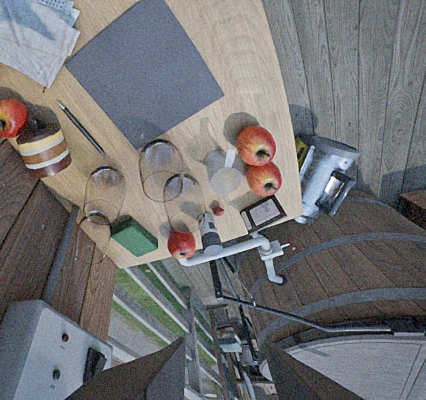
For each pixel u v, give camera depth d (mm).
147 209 547
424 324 753
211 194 505
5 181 443
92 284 551
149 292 1484
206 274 2098
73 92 418
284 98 375
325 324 922
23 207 465
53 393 257
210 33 339
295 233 1318
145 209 548
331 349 921
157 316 2712
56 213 545
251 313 1439
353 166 1328
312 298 1036
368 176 1353
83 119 444
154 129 434
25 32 346
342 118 1176
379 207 1243
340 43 982
